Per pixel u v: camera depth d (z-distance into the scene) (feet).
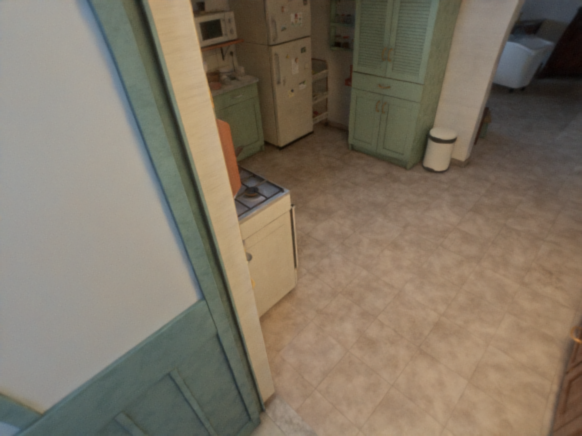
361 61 10.653
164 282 2.730
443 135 10.513
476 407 5.507
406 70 9.727
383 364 6.172
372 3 9.434
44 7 1.550
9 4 1.499
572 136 12.848
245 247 5.635
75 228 2.019
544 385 5.766
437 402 5.596
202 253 2.844
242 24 11.067
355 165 11.993
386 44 9.749
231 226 3.274
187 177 2.564
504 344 6.341
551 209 9.454
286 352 6.457
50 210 1.875
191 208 2.719
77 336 2.342
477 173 11.138
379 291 7.489
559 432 4.761
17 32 1.527
